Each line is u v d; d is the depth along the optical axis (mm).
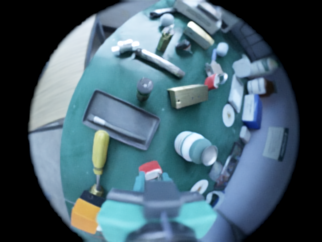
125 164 196
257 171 268
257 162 286
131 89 179
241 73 262
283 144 183
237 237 140
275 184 160
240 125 337
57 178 625
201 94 201
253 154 322
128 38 149
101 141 139
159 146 218
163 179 152
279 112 222
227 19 159
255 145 326
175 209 51
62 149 135
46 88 138
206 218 50
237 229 181
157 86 197
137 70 176
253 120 278
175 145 221
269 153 240
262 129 308
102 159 148
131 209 56
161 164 227
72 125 142
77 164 154
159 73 193
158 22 160
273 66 170
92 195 126
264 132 293
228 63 272
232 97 280
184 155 187
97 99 155
